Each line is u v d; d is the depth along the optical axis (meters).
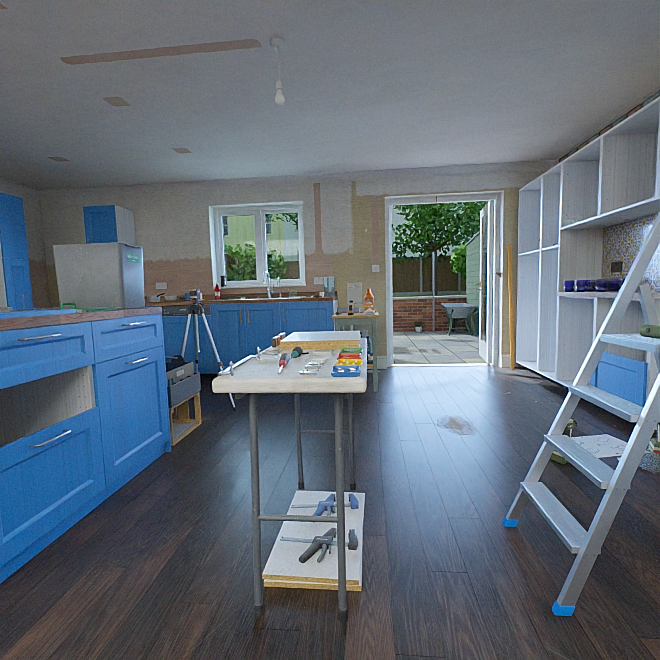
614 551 1.438
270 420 3.031
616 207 2.915
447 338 7.658
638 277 1.412
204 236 4.970
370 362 3.825
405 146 3.867
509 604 1.213
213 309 4.413
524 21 2.089
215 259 5.115
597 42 2.289
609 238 3.419
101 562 1.459
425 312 9.031
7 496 1.369
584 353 3.614
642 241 3.010
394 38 2.199
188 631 1.148
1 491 1.347
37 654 1.088
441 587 1.289
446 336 7.983
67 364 1.641
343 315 3.747
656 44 2.324
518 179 4.540
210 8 1.928
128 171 4.390
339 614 1.168
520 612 1.182
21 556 1.445
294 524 1.602
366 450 2.410
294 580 1.311
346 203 4.757
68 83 2.562
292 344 1.595
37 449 1.485
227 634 1.135
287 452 2.414
